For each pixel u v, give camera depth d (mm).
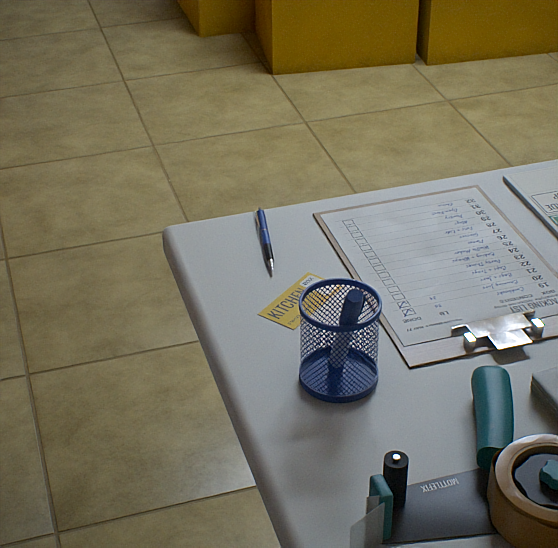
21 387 2255
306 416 1086
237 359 1159
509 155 3034
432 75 3465
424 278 1270
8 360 2327
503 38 3529
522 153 3042
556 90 3366
